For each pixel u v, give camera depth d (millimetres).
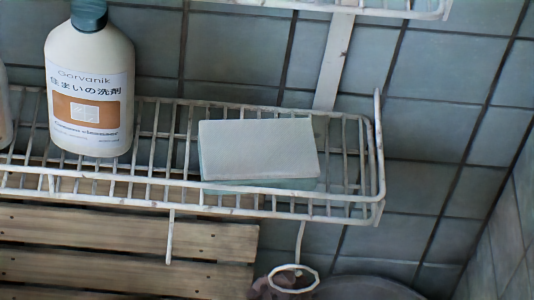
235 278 1333
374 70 1128
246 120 1110
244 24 1094
